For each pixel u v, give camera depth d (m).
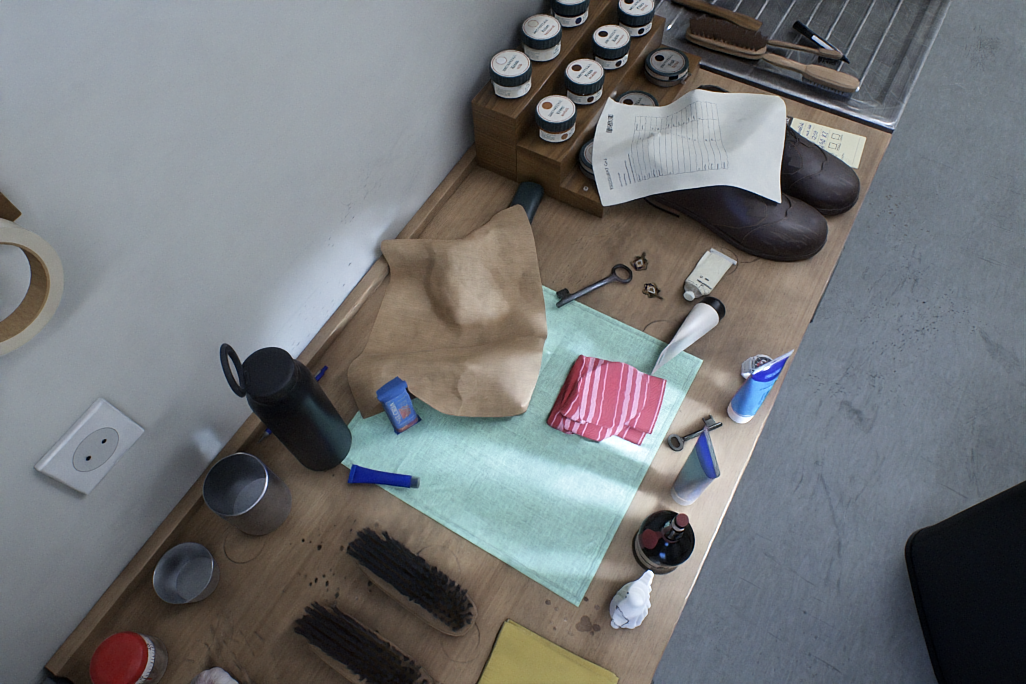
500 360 0.901
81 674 0.797
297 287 0.900
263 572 0.847
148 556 0.841
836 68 1.249
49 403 0.633
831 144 1.156
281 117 0.734
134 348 0.695
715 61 1.262
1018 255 2.083
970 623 1.423
